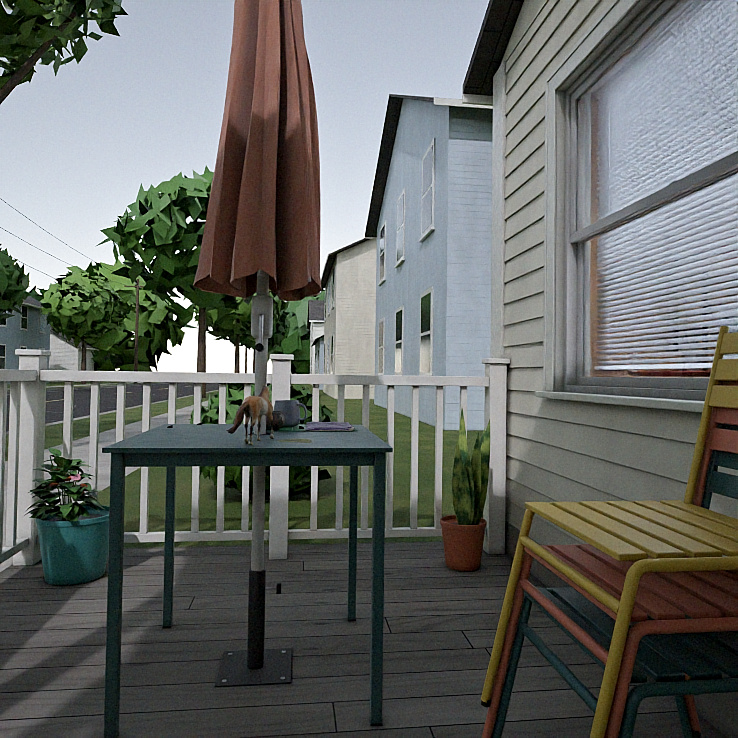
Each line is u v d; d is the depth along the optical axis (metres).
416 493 3.035
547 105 2.641
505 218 3.185
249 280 2.049
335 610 2.293
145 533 2.862
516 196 3.049
